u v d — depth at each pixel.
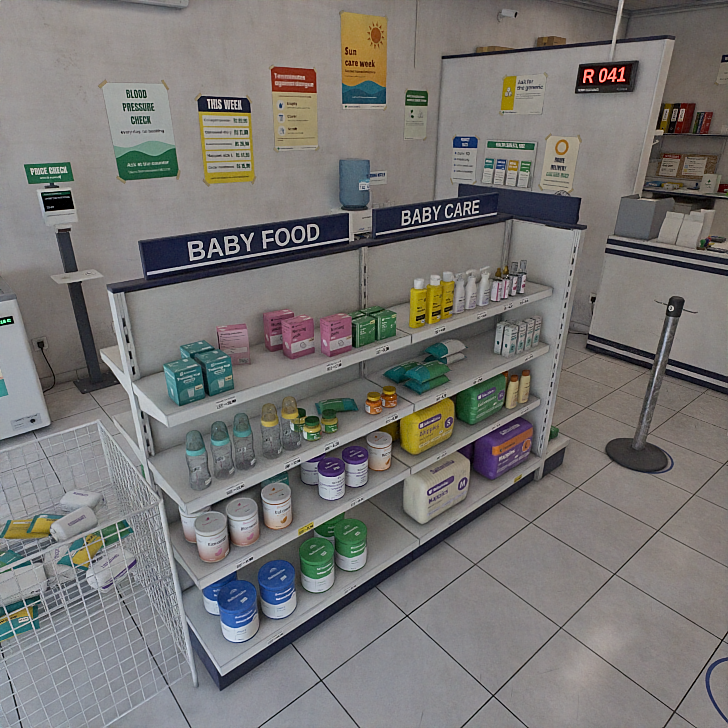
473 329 2.620
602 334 4.269
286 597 1.847
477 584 2.205
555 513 2.597
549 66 4.327
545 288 2.428
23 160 3.268
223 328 1.641
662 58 3.704
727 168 6.423
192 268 1.602
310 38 4.181
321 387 2.097
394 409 1.978
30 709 1.741
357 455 2.008
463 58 4.908
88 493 1.816
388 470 2.124
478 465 2.602
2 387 3.008
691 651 1.933
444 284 2.004
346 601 2.095
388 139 4.989
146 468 1.726
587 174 4.329
